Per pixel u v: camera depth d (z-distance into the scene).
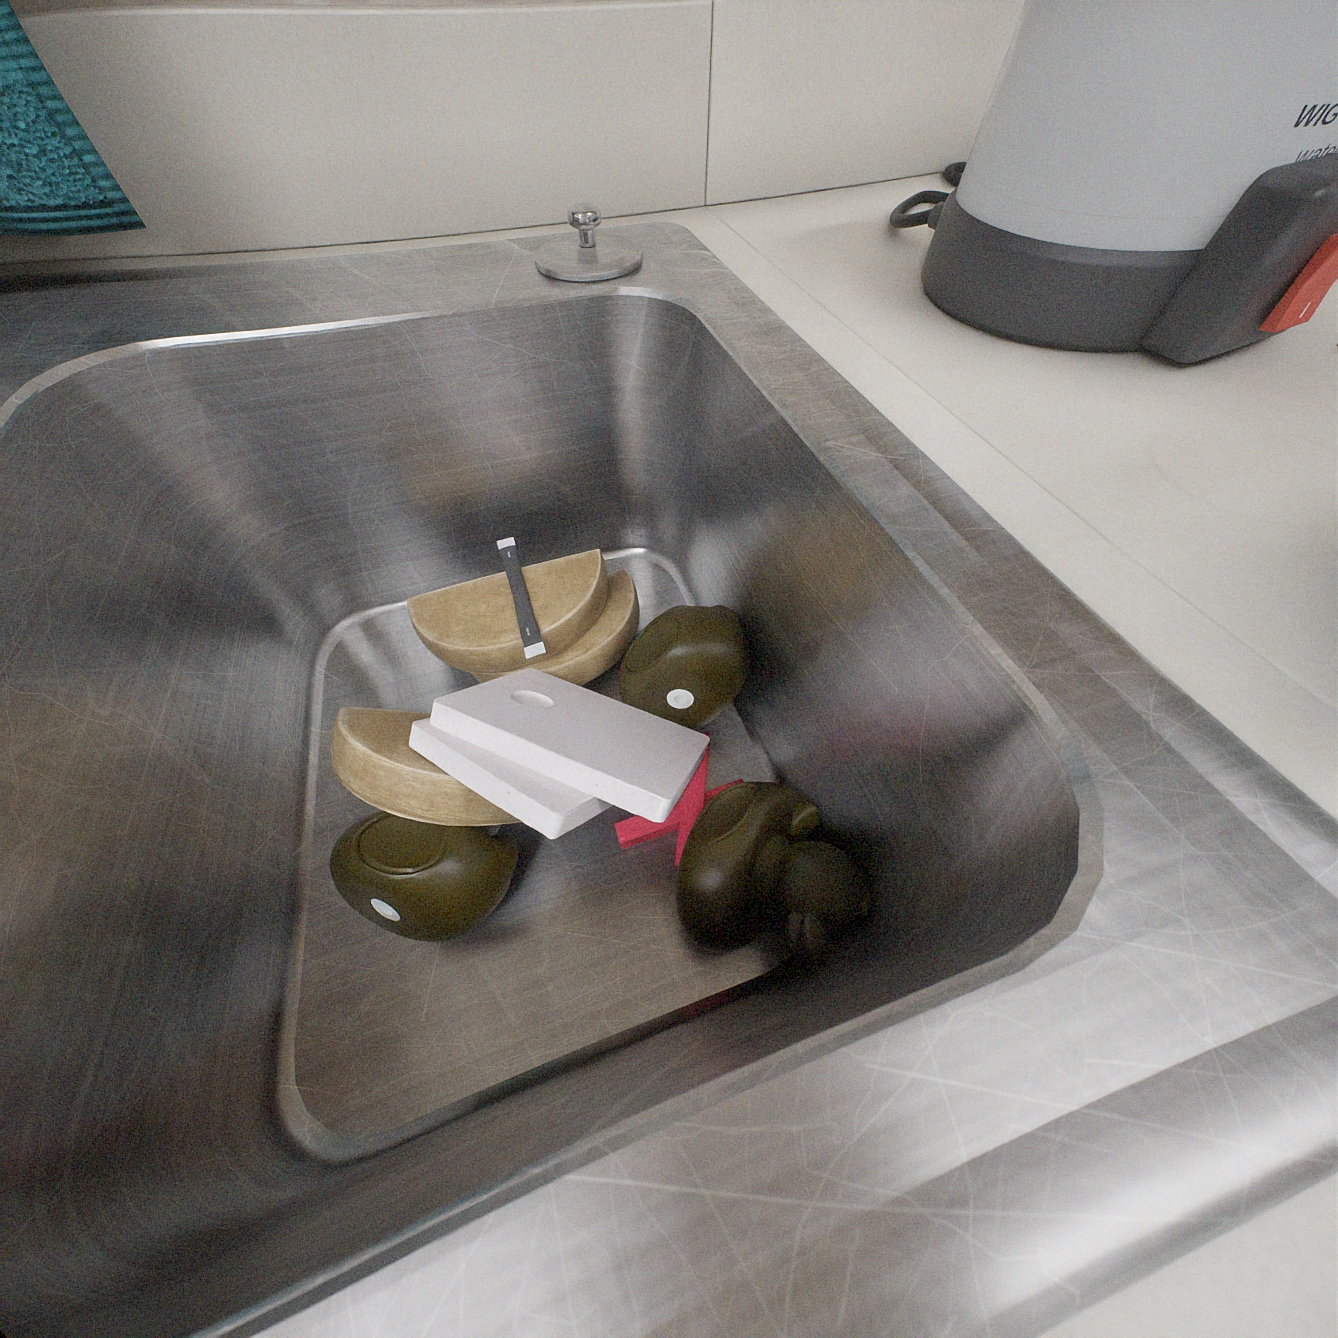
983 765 0.164
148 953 0.210
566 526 0.419
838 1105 0.094
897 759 0.208
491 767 0.231
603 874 0.300
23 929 0.176
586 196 0.372
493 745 0.243
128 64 0.283
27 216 0.267
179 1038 0.212
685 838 0.287
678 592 0.426
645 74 0.338
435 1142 0.185
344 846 0.247
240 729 0.292
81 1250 0.158
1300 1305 0.083
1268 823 0.122
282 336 0.278
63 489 0.238
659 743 0.281
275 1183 0.211
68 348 0.260
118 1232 0.168
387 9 0.293
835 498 0.207
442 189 0.347
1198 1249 0.087
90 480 0.253
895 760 0.209
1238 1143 0.091
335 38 0.294
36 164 0.256
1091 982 0.104
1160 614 0.162
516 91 0.326
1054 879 0.126
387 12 0.293
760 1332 0.079
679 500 0.391
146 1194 0.182
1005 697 0.151
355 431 0.321
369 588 0.403
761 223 0.376
